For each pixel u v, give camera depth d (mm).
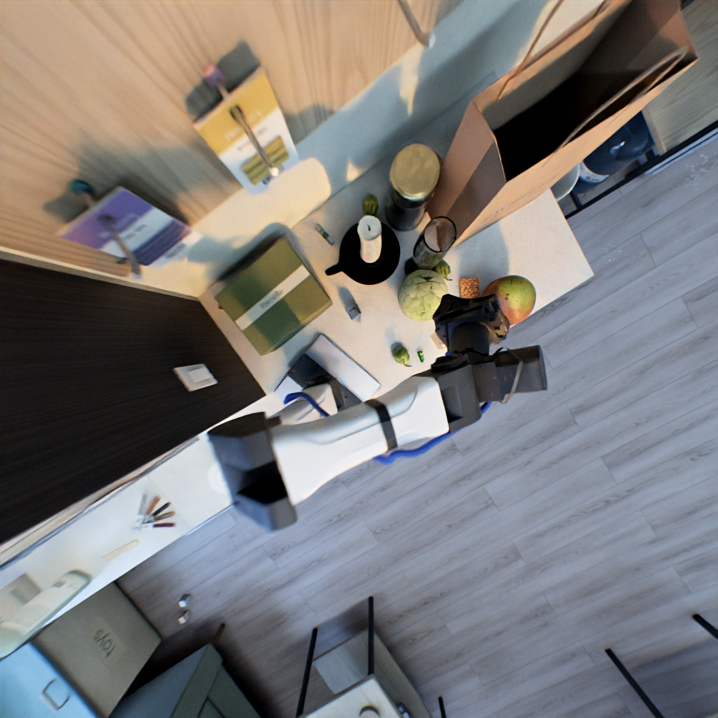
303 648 1837
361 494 1662
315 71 331
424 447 294
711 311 1452
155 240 355
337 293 652
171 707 1405
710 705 1795
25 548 433
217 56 265
